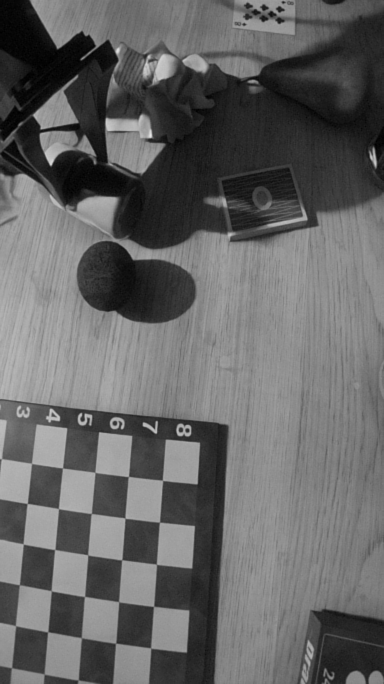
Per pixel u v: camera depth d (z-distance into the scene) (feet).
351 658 0.982
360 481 1.227
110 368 1.323
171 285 1.386
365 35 1.652
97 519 1.190
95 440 1.245
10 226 1.452
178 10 1.694
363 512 1.205
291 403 1.288
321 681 0.971
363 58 1.321
